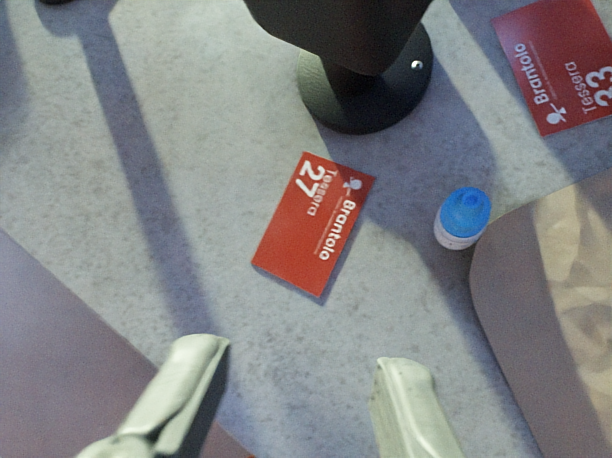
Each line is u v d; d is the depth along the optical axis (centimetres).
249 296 25.8
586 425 19.6
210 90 29.4
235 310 25.9
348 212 24.8
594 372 19.9
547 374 20.4
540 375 20.5
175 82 30.5
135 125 30.8
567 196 21.6
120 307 28.3
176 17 31.6
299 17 16.9
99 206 30.4
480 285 21.3
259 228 26.4
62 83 33.8
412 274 23.2
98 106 32.2
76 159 31.9
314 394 23.5
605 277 20.5
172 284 27.5
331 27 16.2
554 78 22.8
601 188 21.2
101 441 6.2
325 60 21.6
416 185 24.0
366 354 23.1
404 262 23.4
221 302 26.2
